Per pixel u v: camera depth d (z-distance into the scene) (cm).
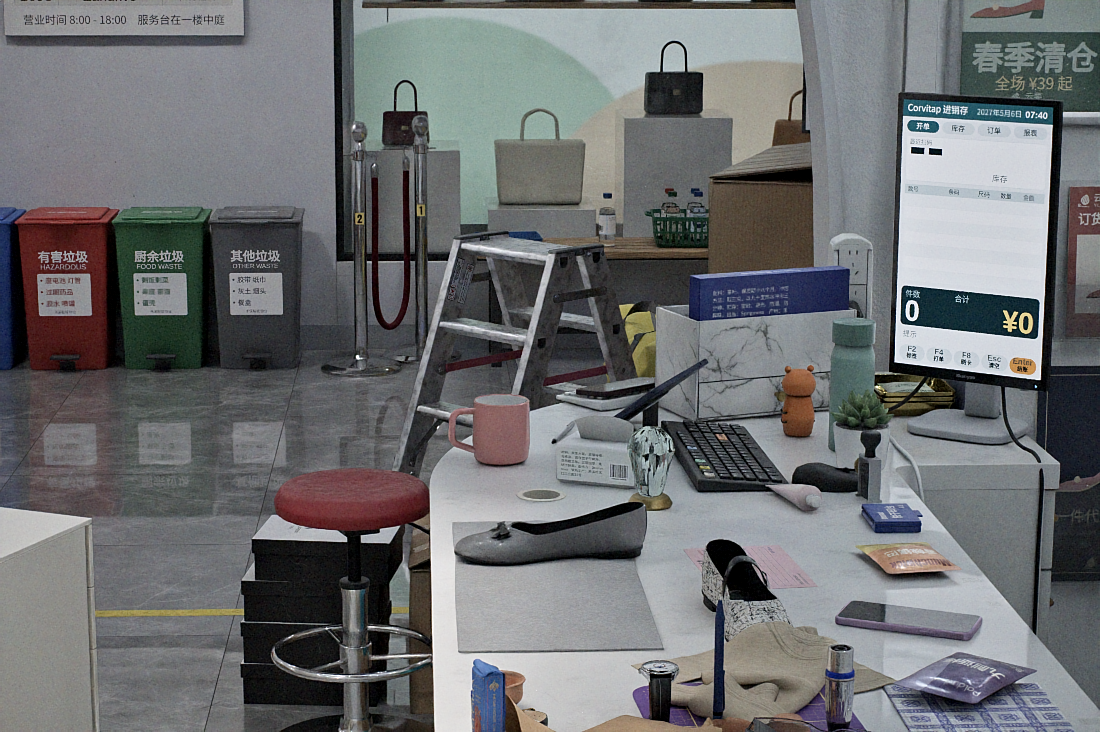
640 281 900.5
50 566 411.1
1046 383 353.0
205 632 547.6
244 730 482.4
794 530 305.7
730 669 248.8
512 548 287.5
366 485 461.7
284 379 841.9
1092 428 432.0
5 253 845.8
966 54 416.6
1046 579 348.0
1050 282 349.8
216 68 875.1
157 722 486.8
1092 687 443.6
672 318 373.4
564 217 916.0
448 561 290.6
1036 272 350.8
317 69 877.2
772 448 352.2
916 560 285.3
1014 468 343.1
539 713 232.5
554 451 349.7
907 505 312.4
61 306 851.6
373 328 898.2
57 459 718.5
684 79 923.1
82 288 850.4
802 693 237.2
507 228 915.7
